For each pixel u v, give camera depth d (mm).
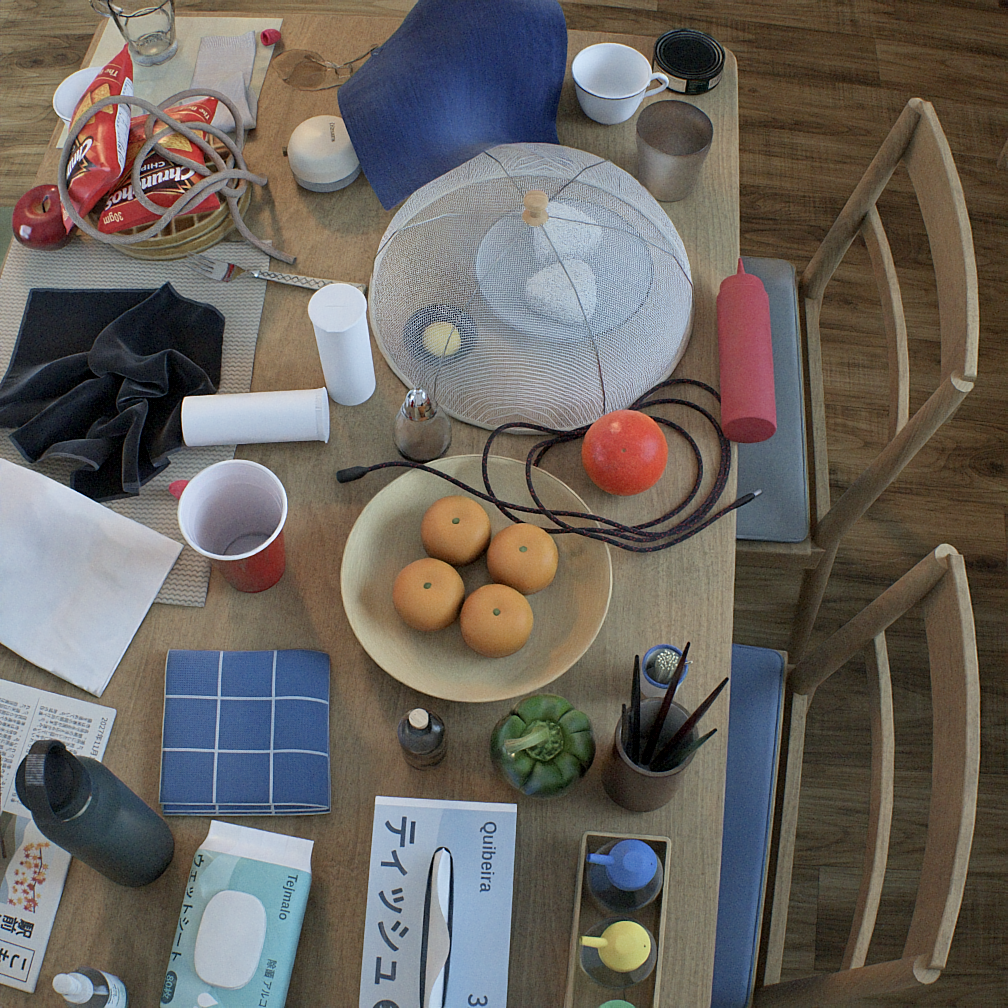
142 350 1290
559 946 1035
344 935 1039
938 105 2389
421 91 1292
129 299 1323
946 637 1112
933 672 1142
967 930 1693
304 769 1093
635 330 1205
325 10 2499
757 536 1497
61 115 1357
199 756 1098
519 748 1002
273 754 1101
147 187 1276
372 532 1182
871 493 1390
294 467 1236
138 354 1284
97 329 1307
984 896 1714
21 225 1300
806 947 1691
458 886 1012
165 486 1225
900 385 1405
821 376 1633
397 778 1101
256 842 1054
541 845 1074
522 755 1024
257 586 1161
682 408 1264
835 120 2362
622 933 937
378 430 1254
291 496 1222
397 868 1019
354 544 1167
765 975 1301
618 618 1166
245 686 1127
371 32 1503
